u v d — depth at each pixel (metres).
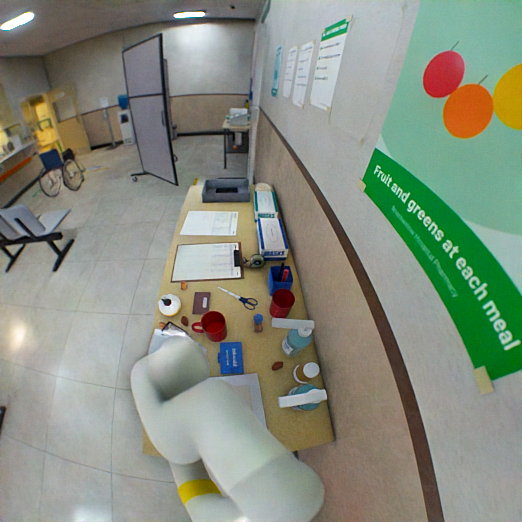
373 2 0.178
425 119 0.198
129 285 1.535
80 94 2.787
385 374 0.312
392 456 0.235
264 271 0.874
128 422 0.862
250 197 1.258
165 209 2.280
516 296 0.109
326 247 0.592
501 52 0.061
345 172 0.451
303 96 0.660
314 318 0.695
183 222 1.037
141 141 2.117
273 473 0.115
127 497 0.530
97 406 0.867
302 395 0.369
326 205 0.576
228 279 0.823
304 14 0.482
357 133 0.375
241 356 0.612
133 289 1.516
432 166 0.209
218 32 2.611
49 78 2.096
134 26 2.031
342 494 0.347
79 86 2.623
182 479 0.166
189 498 0.138
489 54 0.073
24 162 2.322
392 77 0.230
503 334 0.119
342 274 0.500
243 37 2.782
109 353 1.132
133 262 1.702
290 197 0.965
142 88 1.492
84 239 1.818
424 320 0.240
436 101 0.169
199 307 0.718
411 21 0.138
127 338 1.238
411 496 0.155
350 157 0.420
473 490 0.078
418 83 0.185
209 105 3.995
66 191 2.514
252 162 2.430
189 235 0.975
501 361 0.114
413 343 0.256
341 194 0.483
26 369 0.820
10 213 0.879
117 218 2.103
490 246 0.141
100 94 3.006
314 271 0.694
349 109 0.385
